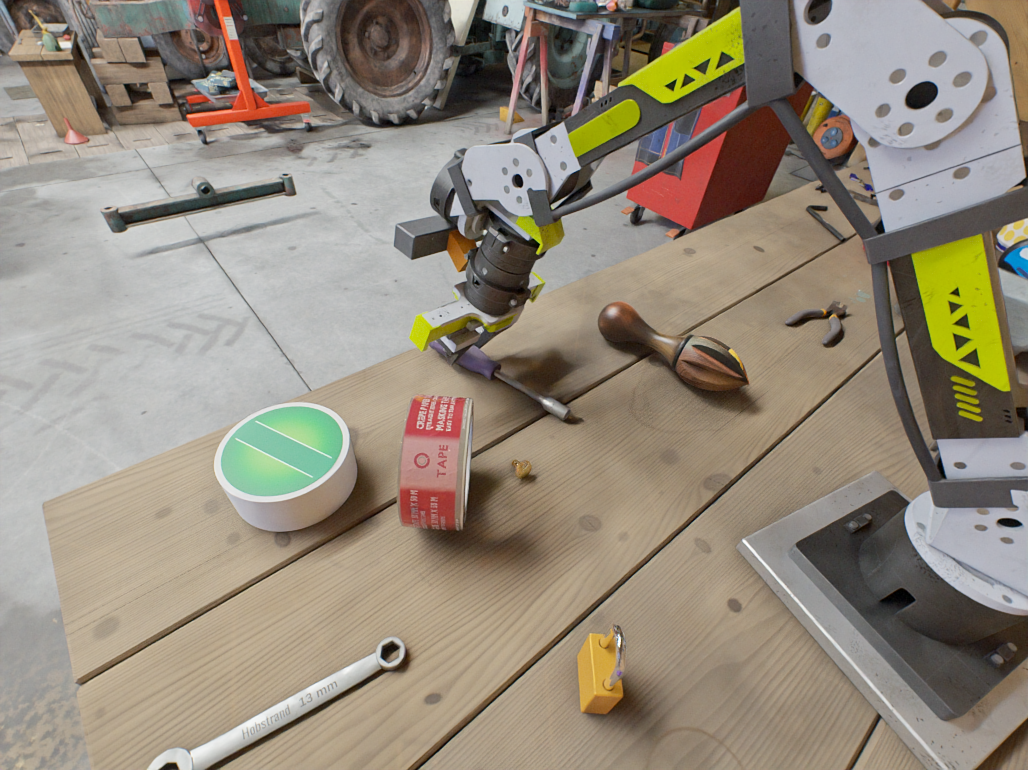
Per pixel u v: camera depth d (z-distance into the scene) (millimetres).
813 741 341
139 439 1529
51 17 3849
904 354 672
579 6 3114
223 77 3375
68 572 388
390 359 593
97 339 1841
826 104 3788
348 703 338
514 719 338
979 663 355
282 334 1936
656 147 2400
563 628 383
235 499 397
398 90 3644
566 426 535
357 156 3307
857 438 552
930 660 354
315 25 3124
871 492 478
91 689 333
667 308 713
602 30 3019
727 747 335
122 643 354
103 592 379
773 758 332
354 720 331
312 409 462
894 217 257
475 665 360
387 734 327
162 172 2918
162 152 3129
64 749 980
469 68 4992
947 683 344
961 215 235
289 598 385
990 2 3022
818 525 447
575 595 402
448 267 2378
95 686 335
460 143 3626
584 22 3110
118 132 3321
